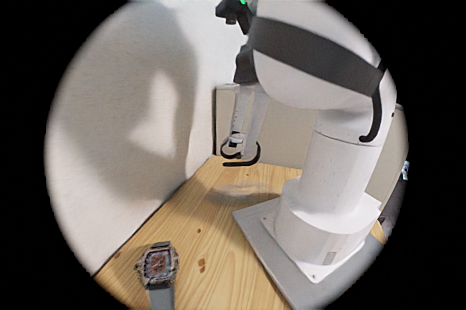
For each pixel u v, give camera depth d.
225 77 0.579
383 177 0.410
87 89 0.161
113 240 0.223
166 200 0.349
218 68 0.506
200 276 0.195
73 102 0.148
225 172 0.437
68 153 0.152
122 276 0.183
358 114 0.142
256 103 0.235
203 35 0.380
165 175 0.333
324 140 0.165
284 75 0.092
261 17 0.084
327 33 0.065
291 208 0.201
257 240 0.239
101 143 0.191
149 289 0.139
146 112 0.257
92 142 0.179
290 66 0.080
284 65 0.088
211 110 0.507
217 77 0.510
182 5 0.279
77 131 0.159
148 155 0.277
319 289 0.167
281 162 0.499
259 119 0.247
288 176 0.425
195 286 0.183
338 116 0.156
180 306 0.159
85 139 0.170
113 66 0.185
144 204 0.284
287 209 0.205
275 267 0.199
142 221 0.283
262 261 0.210
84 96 0.159
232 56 0.615
